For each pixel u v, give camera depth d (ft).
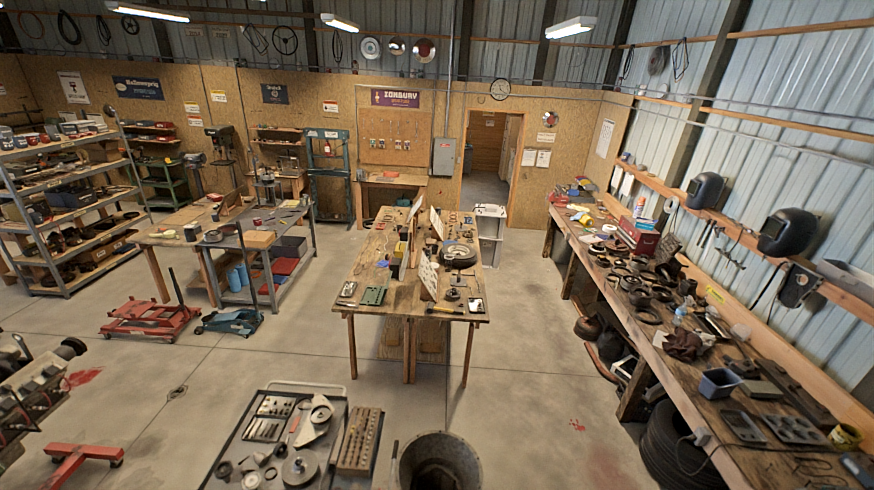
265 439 6.399
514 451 9.318
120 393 10.219
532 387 11.222
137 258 16.717
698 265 11.523
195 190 22.137
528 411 10.428
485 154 33.121
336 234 20.122
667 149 13.622
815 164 8.113
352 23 15.187
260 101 19.525
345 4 17.659
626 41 17.409
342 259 17.673
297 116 19.794
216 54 18.975
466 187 29.133
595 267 12.213
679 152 12.353
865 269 7.013
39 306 13.348
